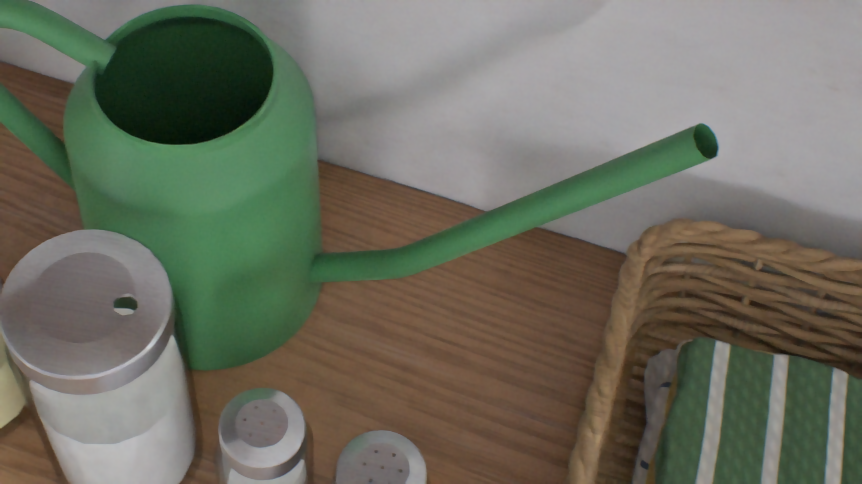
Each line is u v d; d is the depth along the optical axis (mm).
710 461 527
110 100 591
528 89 578
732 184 573
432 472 579
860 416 538
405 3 567
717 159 564
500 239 521
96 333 470
